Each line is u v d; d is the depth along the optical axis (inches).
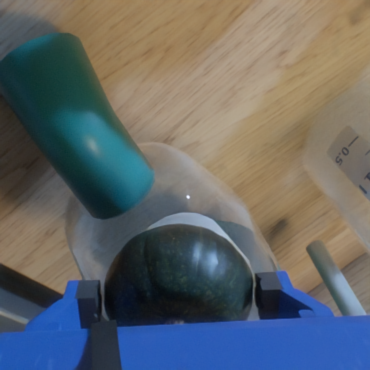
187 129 14.77
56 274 16.76
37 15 11.19
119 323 8.78
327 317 7.35
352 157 14.57
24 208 14.51
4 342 6.88
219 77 13.99
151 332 7.04
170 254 8.38
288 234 20.01
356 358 6.51
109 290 8.87
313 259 17.47
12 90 9.84
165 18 12.31
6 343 6.86
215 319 8.58
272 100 15.22
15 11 10.97
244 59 13.90
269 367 6.39
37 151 13.44
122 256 8.85
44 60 9.67
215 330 7.05
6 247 15.22
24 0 10.89
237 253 9.13
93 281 8.90
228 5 12.68
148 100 13.65
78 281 8.92
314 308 7.97
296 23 13.75
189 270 8.29
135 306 8.46
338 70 15.38
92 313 8.56
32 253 15.76
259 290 8.83
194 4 12.34
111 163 10.27
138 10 11.94
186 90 13.88
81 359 6.56
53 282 16.95
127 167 10.56
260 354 6.60
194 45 13.07
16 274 38.54
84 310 8.53
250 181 17.20
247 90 14.63
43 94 9.66
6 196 14.02
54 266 16.48
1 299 16.21
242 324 7.20
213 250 8.61
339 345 6.74
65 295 8.50
